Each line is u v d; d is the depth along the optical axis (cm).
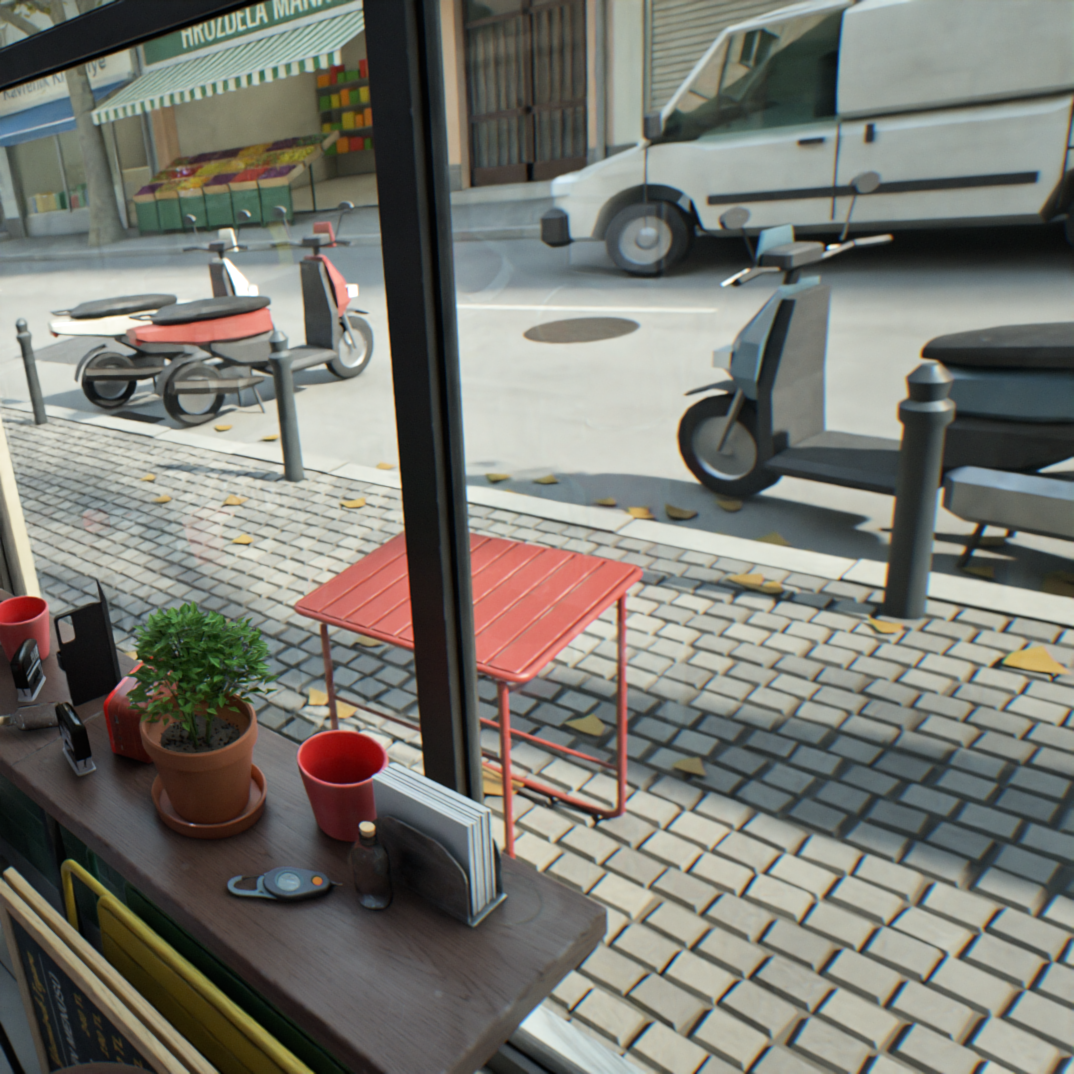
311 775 117.5
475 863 97.3
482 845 97.8
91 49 132.7
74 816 127.8
